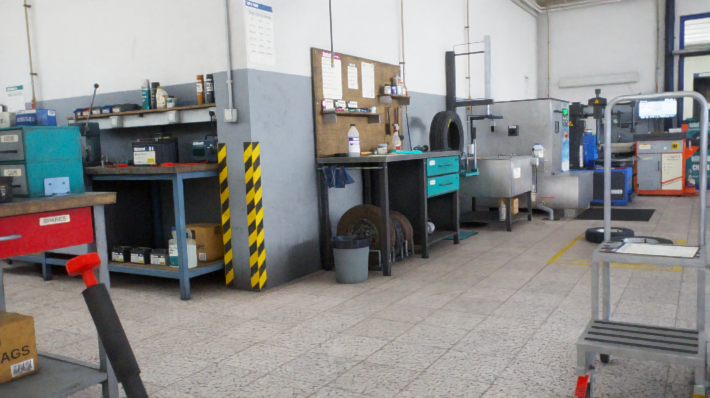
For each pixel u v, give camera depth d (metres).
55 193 1.965
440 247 5.397
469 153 7.436
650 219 6.623
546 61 10.440
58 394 1.894
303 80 4.385
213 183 4.514
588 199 7.609
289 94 4.239
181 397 2.330
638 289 3.672
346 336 2.992
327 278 4.319
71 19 5.173
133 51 4.813
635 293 3.582
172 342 3.008
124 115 4.653
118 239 4.524
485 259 4.776
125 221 4.577
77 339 3.120
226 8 3.867
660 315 3.132
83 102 5.209
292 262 4.302
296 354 2.761
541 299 3.532
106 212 4.429
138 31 4.759
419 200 4.939
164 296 3.975
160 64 4.671
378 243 4.436
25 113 1.997
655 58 9.572
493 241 5.602
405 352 2.731
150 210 4.782
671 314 3.142
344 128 4.839
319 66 4.511
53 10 5.288
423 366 2.551
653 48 9.571
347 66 4.865
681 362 1.849
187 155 4.624
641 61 9.679
